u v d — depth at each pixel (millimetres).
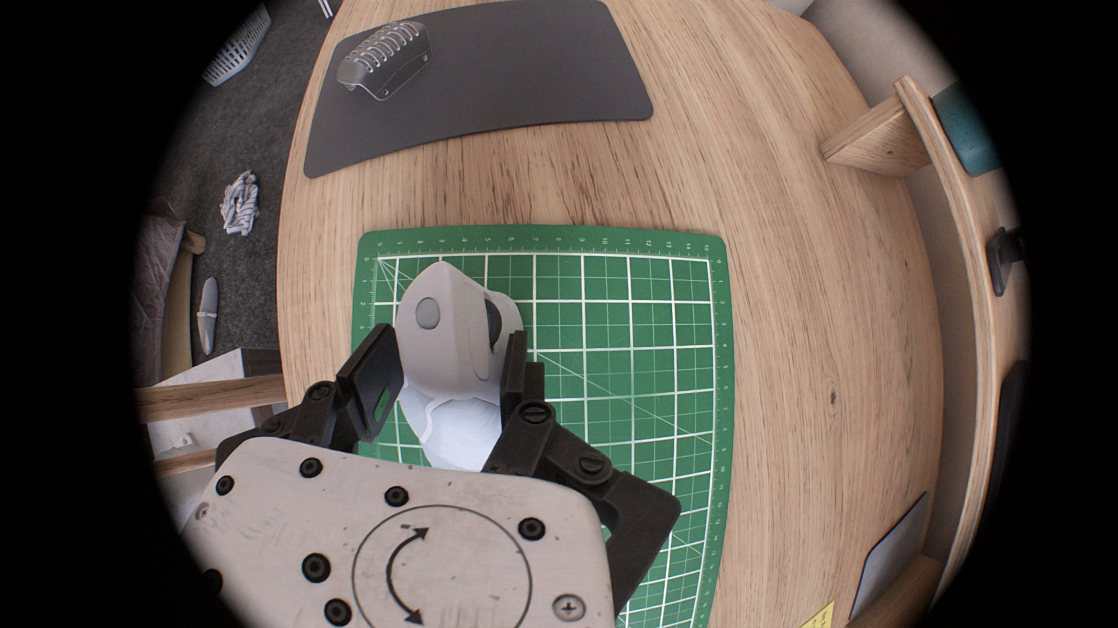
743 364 191
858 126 175
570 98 187
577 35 195
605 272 179
